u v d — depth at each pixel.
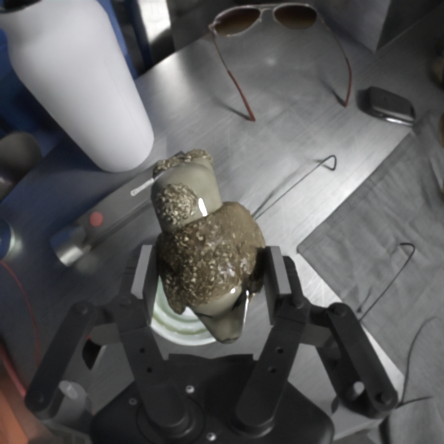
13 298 0.301
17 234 0.315
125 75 0.216
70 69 0.159
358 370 0.108
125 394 0.100
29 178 0.327
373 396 0.097
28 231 0.316
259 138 0.336
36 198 0.323
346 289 0.305
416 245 0.314
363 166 0.332
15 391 0.278
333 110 0.344
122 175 0.328
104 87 0.197
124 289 0.148
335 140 0.337
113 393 0.284
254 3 0.482
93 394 0.283
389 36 0.369
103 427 0.086
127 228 0.317
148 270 0.154
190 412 0.095
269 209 0.322
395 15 0.381
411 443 0.262
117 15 0.497
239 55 0.358
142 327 0.124
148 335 0.116
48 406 0.088
